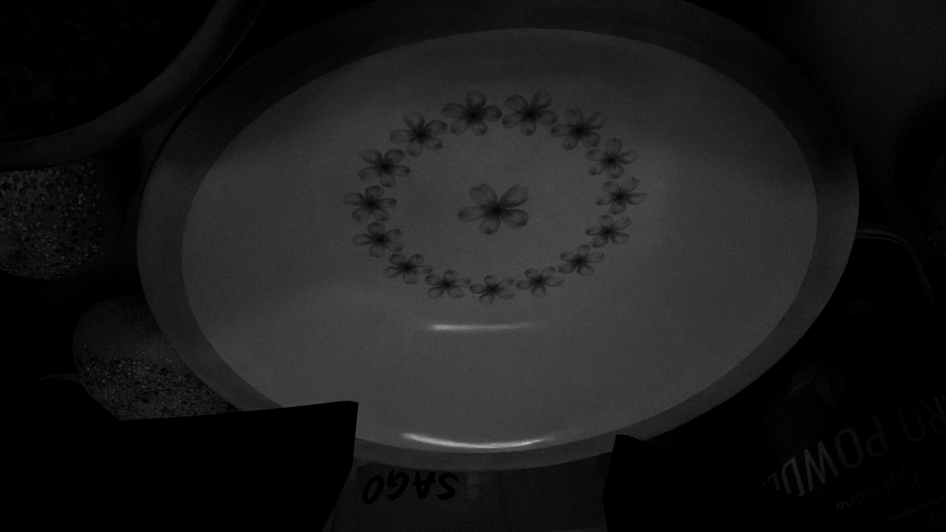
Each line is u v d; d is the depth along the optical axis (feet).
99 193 0.769
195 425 0.239
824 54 0.794
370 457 0.942
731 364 0.881
